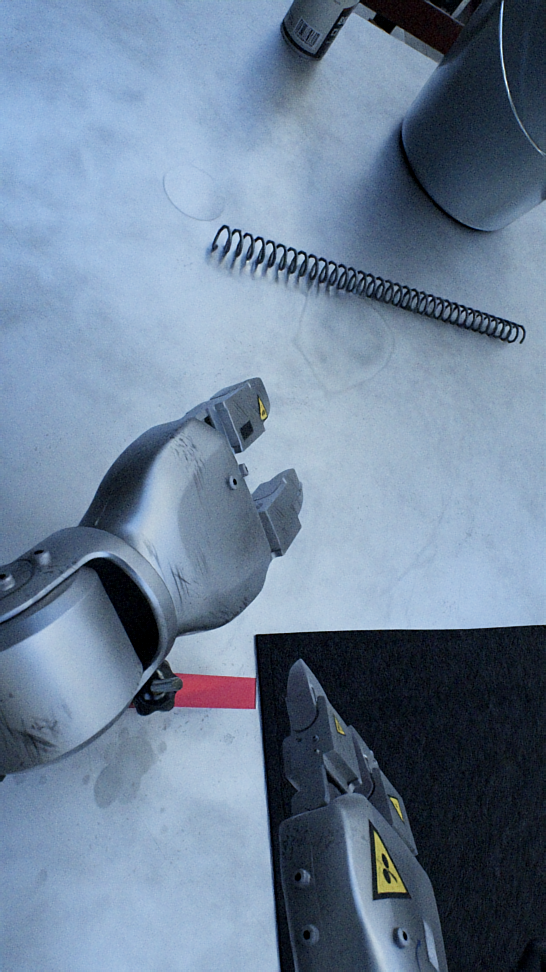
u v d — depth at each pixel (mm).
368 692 572
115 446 526
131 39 665
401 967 213
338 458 638
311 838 244
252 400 329
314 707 306
